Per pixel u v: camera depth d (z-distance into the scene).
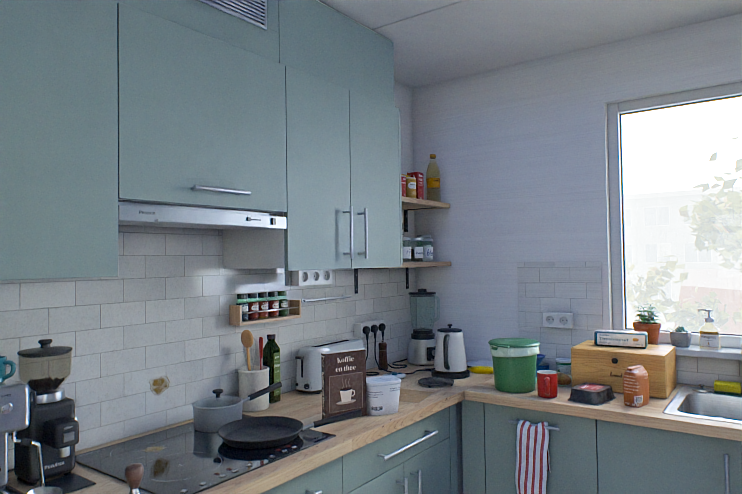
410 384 2.457
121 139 1.424
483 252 2.961
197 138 1.612
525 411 2.216
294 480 1.570
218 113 1.675
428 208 3.033
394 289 3.019
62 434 1.369
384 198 2.370
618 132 2.611
